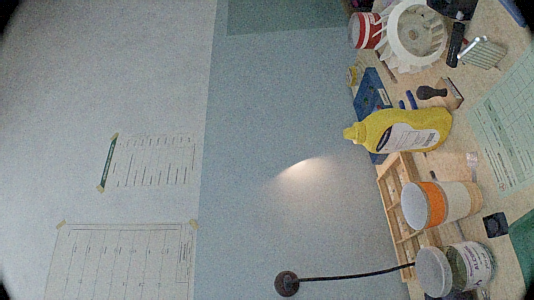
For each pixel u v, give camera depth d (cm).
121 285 60.7
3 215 69.2
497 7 29.5
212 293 60.2
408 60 40.8
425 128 42.9
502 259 32.0
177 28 114.8
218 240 66.6
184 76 98.0
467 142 39.4
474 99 37.1
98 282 60.8
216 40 109.2
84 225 68.4
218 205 71.5
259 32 111.7
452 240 43.6
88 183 75.2
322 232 67.5
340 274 62.1
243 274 62.4
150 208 71.2
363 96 81.5
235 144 81.8
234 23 115.6
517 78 28.5
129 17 121.7
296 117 87.2
